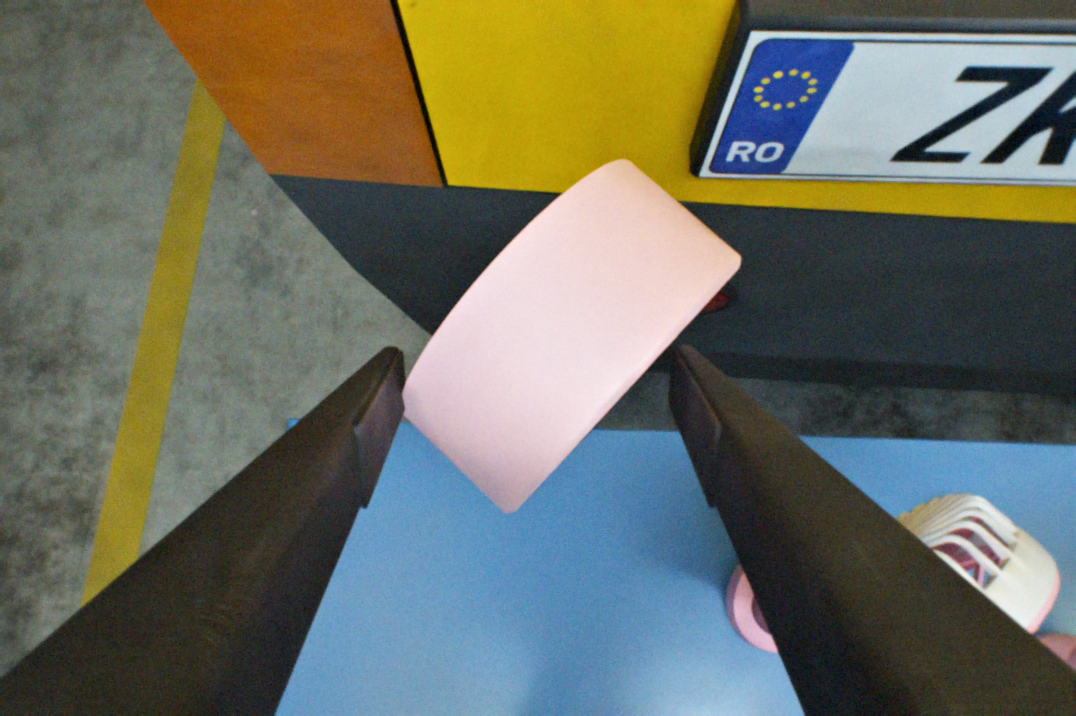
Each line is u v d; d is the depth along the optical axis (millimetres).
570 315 147
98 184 1399
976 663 71
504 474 161
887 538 93
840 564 88
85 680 70
